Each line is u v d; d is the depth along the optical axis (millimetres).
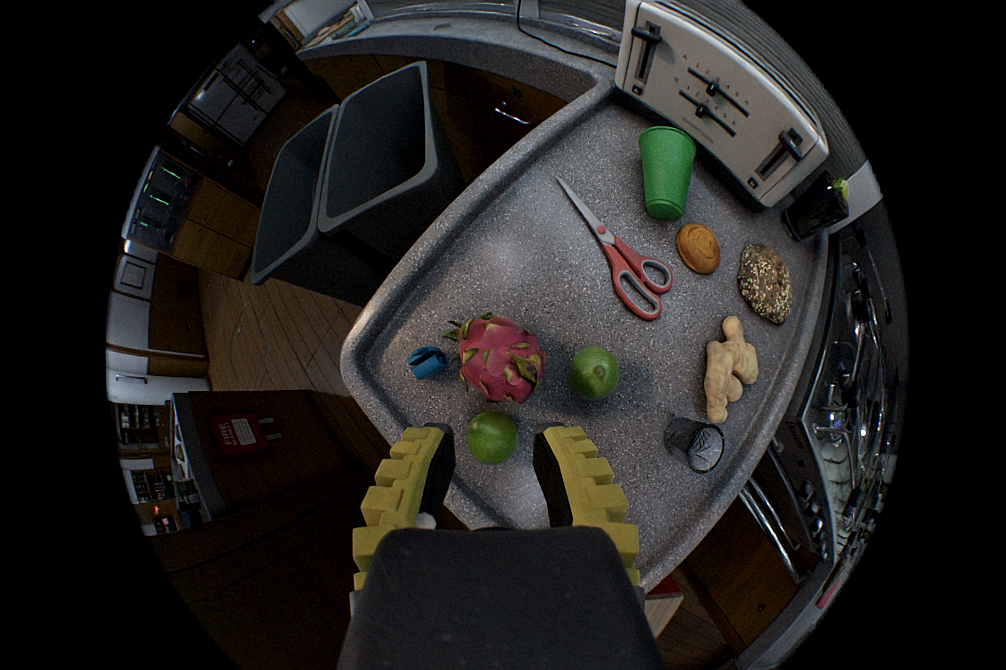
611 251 290
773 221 267
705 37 96
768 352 261
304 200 646
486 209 322
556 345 301
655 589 319
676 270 289
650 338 288
